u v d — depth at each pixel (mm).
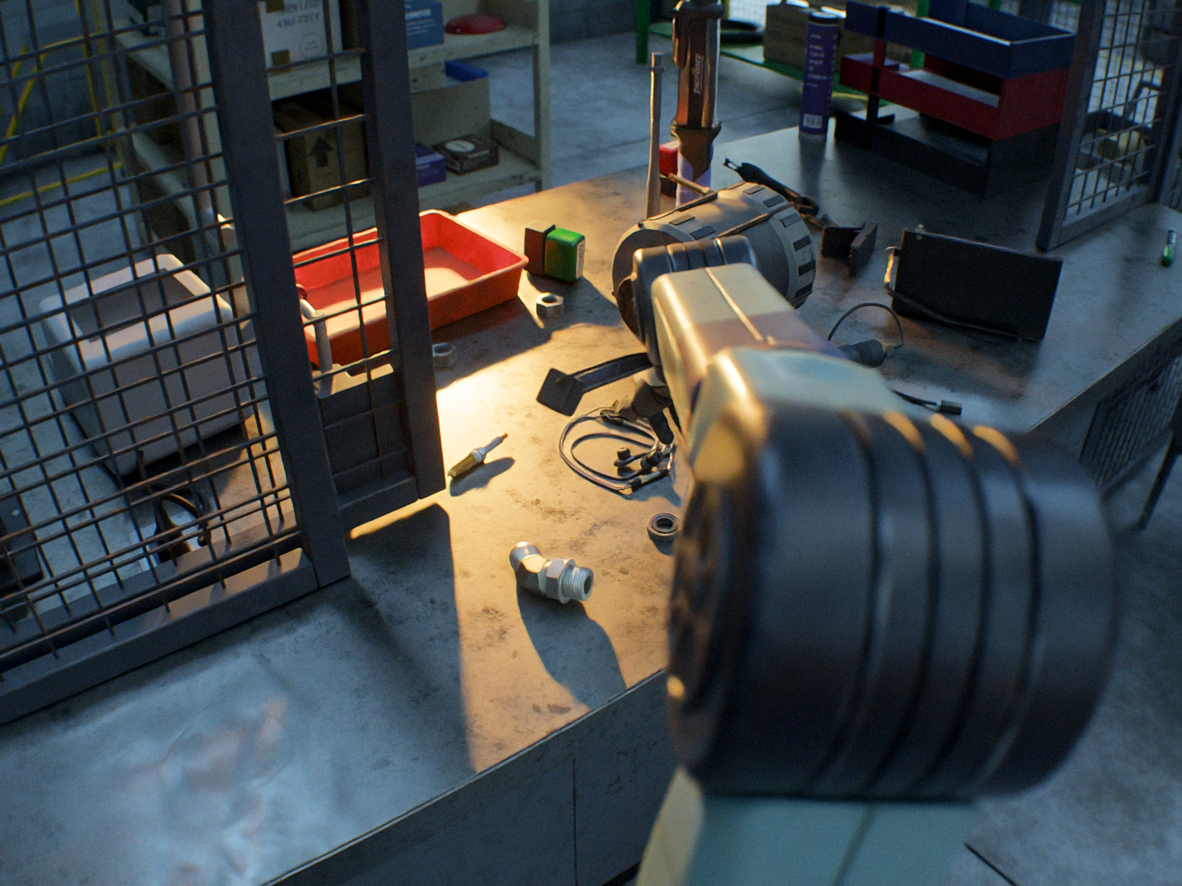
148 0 2781
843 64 1638
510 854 1185
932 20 1695
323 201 2507
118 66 551
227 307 912
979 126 1455
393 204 715
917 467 211
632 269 1045
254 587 746
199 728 664
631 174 1550
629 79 5338
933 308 1153
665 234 987
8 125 4230
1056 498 210
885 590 195
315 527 756
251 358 1091
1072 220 1365
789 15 4701
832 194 1494
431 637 749
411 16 2335
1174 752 1654
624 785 1276
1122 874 1445
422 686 708
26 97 3691
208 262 608
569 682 713
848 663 193
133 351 850
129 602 688
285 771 638
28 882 538
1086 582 199
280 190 608
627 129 4598
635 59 5716
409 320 774
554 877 1296
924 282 1140
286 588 766
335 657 729
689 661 232
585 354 1095
